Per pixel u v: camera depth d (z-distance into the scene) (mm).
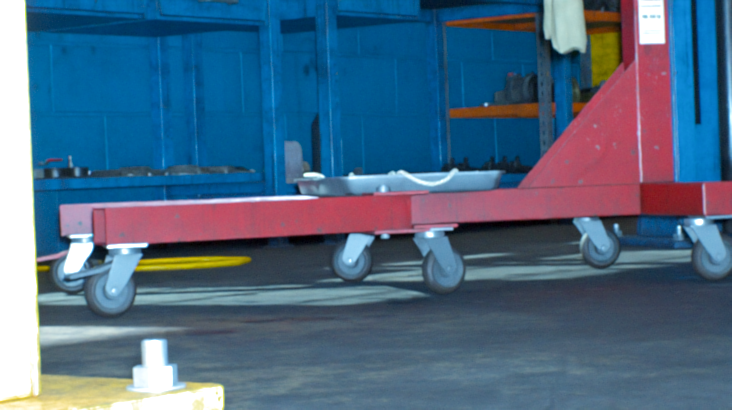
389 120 7359
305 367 2146
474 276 3865
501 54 7976
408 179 3353
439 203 3547
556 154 3602
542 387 1859
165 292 3728
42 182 5223
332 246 5838
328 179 3407
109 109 6182
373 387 1917
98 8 5329
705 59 5187
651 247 4890
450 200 3552
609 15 7655
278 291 3614
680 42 4914
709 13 5190
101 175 5560
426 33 7453
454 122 7700
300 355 2293
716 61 5109
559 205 3603
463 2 7181
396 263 4561
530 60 8151
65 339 2673
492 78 7921
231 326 2792
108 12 5367
